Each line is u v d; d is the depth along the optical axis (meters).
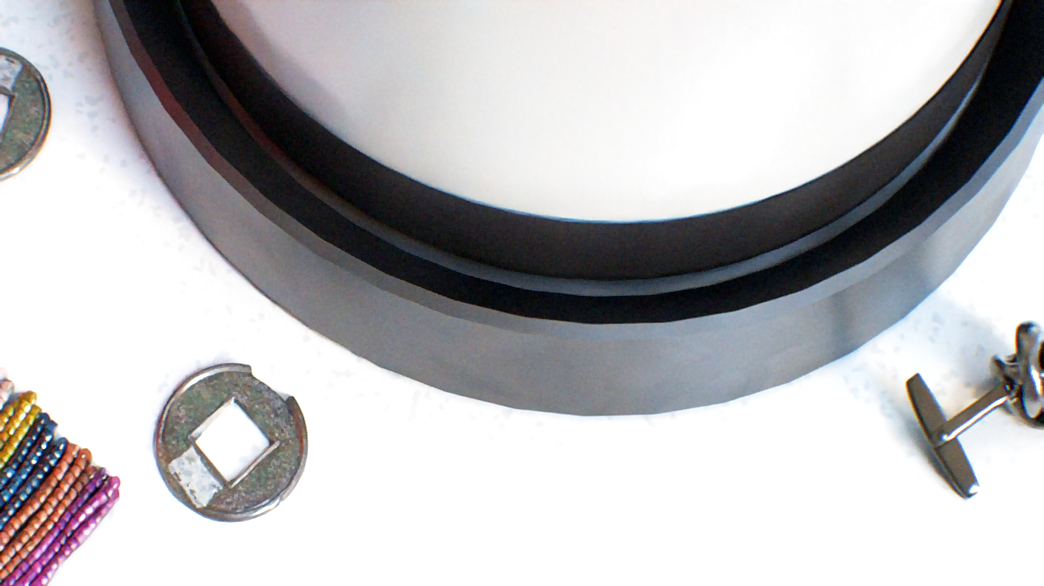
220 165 0.475
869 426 0.483
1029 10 0.499
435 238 0.472
